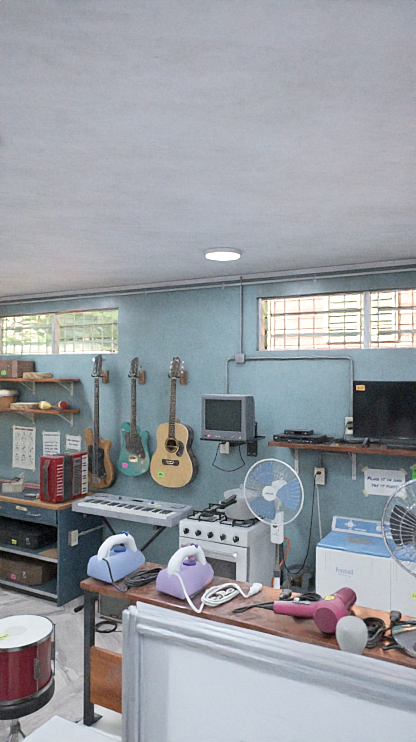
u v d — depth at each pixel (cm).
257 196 228.5
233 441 355.5
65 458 438.9
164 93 145.1
